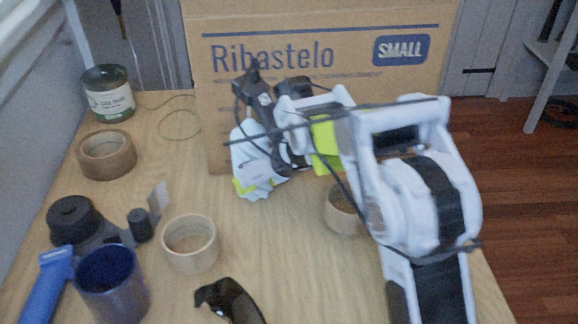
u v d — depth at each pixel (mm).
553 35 2134
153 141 918
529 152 2024
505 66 2257
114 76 925
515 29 2125
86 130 949
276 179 661
